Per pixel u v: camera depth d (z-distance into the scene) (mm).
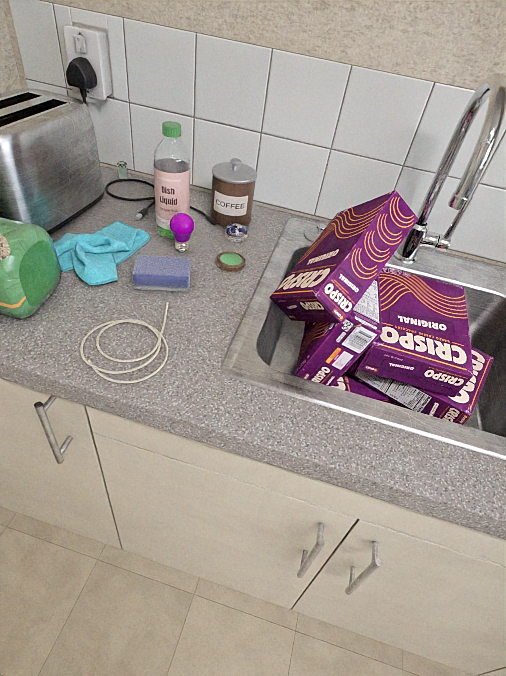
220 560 958
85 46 832
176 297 707
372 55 750
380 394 749
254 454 543
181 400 557
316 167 903
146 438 674
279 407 569
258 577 964
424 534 638
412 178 866
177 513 844
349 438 547
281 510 713
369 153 856
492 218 875
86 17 832
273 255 830
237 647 1113
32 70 930
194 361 609
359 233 612
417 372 651
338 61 770
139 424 651
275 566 891
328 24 738
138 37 830
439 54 724
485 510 498
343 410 577
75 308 657
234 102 862
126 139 978
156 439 668
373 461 527
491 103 555
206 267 779
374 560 657
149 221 870
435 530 622
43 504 1035
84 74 837
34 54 906
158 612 1146
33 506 1068
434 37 711
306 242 885
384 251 619
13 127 659
